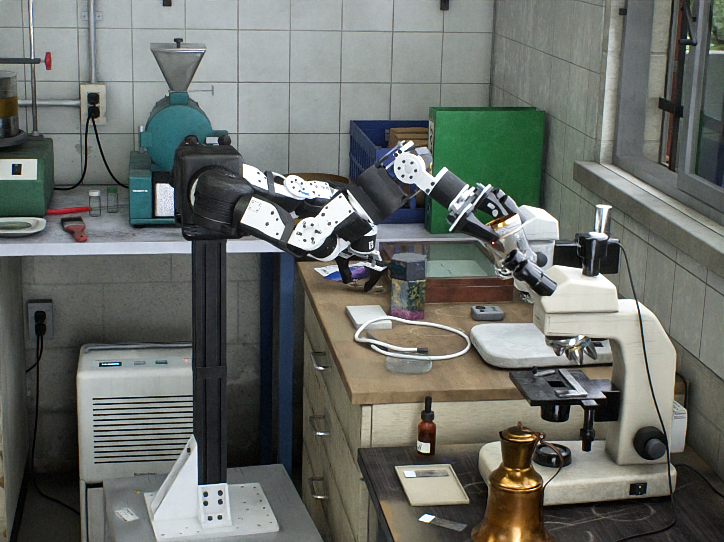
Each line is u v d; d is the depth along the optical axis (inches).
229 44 151.75
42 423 160.34
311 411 127.82
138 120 152.41
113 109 151.65
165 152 135.18
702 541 83.78
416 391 97.14
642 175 113.82
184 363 137.25
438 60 155.97
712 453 97.58
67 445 161.55
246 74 152.94
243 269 159.19
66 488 157.94
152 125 134.41
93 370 134.71
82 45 149.27
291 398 137.15
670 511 87.83
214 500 108.50
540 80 137.96
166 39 150.52
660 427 89.55
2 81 135.93
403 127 154.51
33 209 134.58
